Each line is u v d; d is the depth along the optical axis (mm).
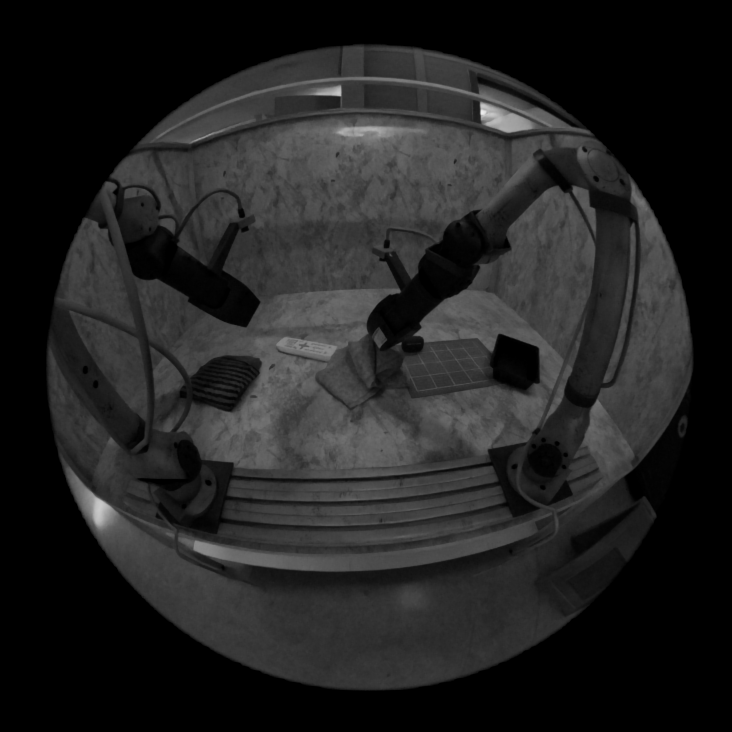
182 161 594
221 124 2357
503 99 1606
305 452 459
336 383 587
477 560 844
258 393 586
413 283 408
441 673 384
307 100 812
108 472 342
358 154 758
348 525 315
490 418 519
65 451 218
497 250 278
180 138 2136
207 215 826
